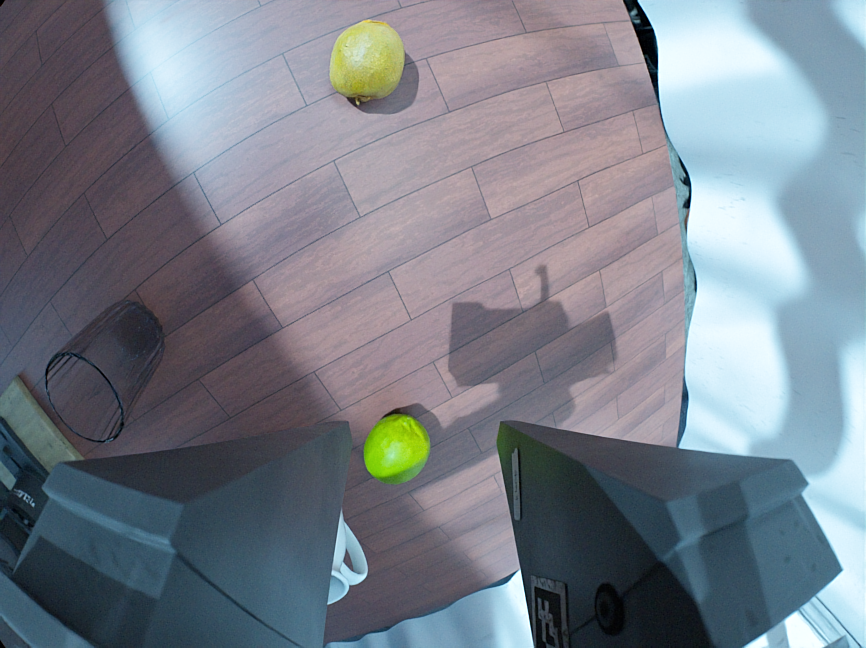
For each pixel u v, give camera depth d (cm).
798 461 28.0
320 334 28.4
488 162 26.9
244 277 24.8
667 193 33.4
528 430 9.3
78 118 14.9
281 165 22.6
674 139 30.3
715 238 32.5
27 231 15.9
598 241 32.9
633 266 35.6
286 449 6.4
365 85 19.1
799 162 17.9
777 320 28.9
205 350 25.7
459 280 30.2
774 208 24.2
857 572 15.6
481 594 55.0
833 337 21.3
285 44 18.9
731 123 22.2
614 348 39.3
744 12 14.7
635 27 61.7
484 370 34.6
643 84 27.5
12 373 18.5
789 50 12.9
